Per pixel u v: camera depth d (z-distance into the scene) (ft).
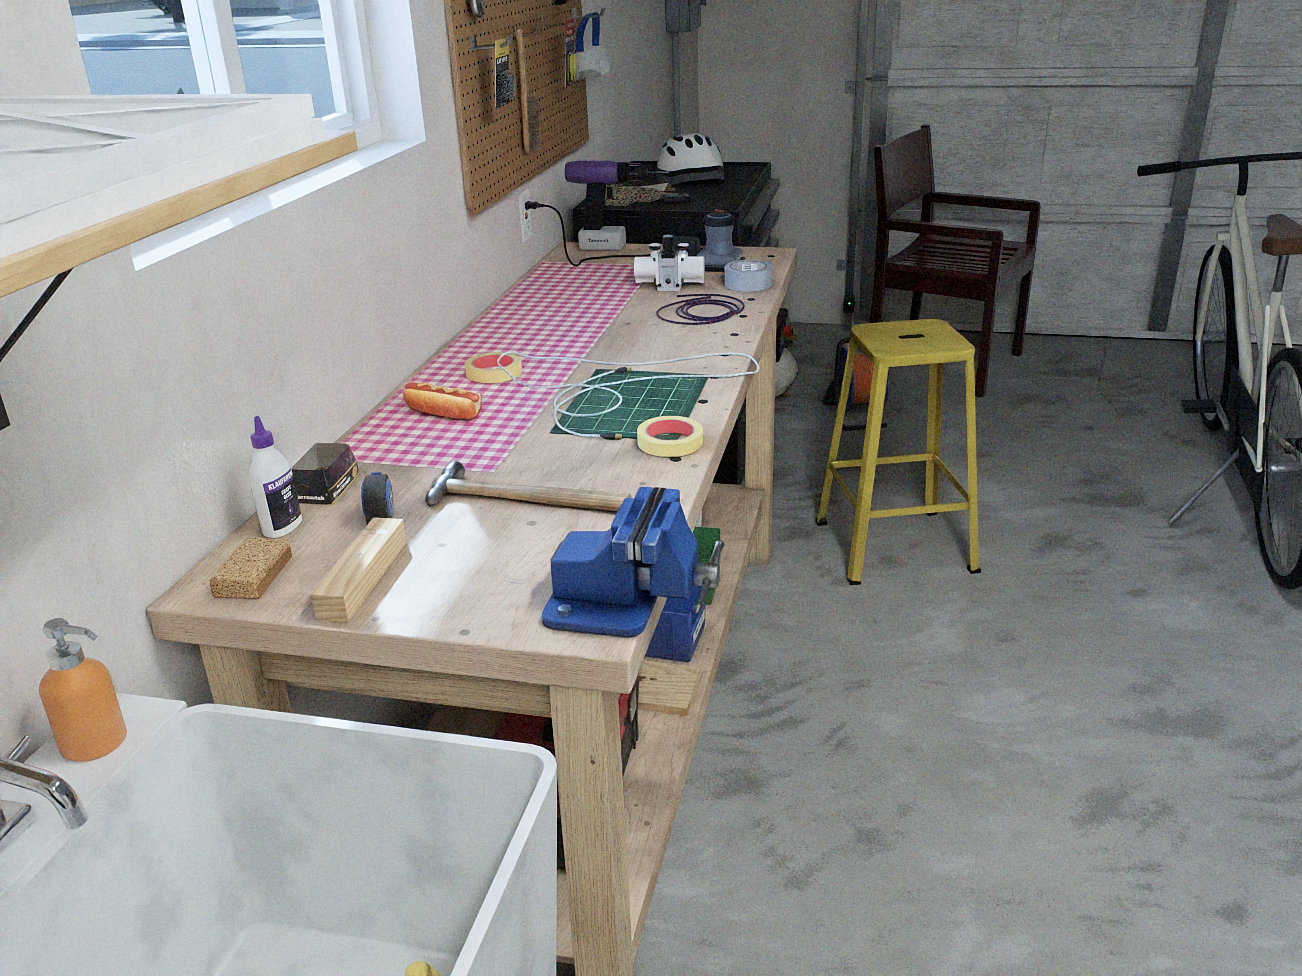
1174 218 14.648
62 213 2.243
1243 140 14.217
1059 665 8.949
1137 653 9.059
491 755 4.012
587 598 4.487
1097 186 14.879
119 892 3.900
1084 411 13.426
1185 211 14.655
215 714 4.240
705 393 6.567
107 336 4.336
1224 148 14.307
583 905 5.061
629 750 6.898
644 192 10.401
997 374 14.584
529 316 7.961
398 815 4.238
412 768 4.124
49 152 2.516
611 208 10.039
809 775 7.899
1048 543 10.670
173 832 4.177
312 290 5.810
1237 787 7.654
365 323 6.409
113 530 4.453
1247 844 7.189
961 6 14.233
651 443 5.791
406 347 6.964
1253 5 13.522
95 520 4.348
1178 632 9.301
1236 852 7.132
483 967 3.291
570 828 4.854
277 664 4.901
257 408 5.392
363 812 4.274
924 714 8.458
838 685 8.811
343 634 4.476
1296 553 10.360
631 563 4.366
